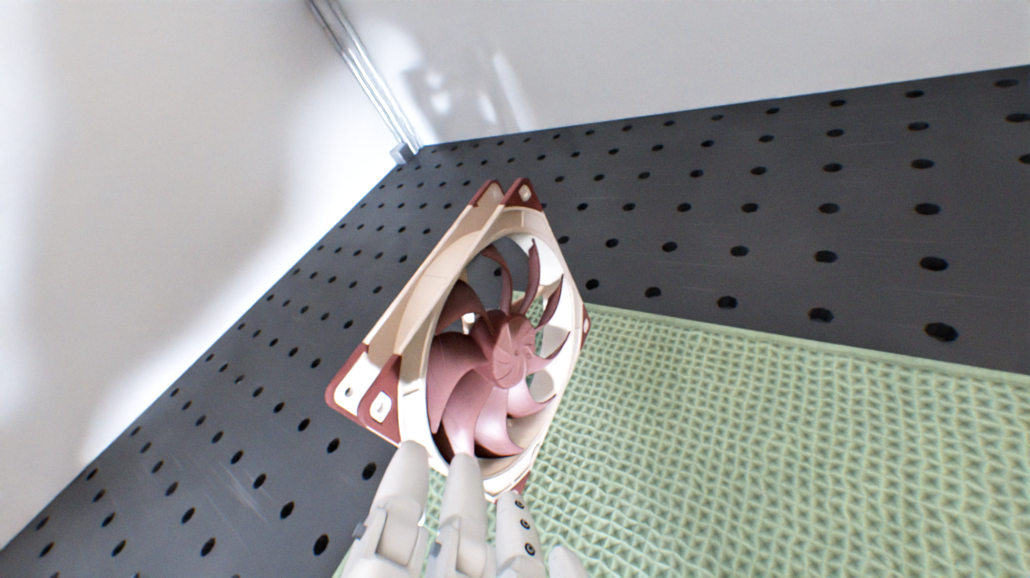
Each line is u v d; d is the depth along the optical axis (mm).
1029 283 204
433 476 258
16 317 379
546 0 430
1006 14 289
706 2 366
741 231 300
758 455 196
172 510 334
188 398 445
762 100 407
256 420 372
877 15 320
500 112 582
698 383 232
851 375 204
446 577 87
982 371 185
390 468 109
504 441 213
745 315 252
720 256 292
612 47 436
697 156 385
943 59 322
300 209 584
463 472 123
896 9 313
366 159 662
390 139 696
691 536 185
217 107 488
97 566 323
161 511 338
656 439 220
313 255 581
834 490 176
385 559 81
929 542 155
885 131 313
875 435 184
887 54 335
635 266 318
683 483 201
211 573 276
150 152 443
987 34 300
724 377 229
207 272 500
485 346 197
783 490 183
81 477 421
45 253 389
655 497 201
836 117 346
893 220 258
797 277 256
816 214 284
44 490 407
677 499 197
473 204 199
